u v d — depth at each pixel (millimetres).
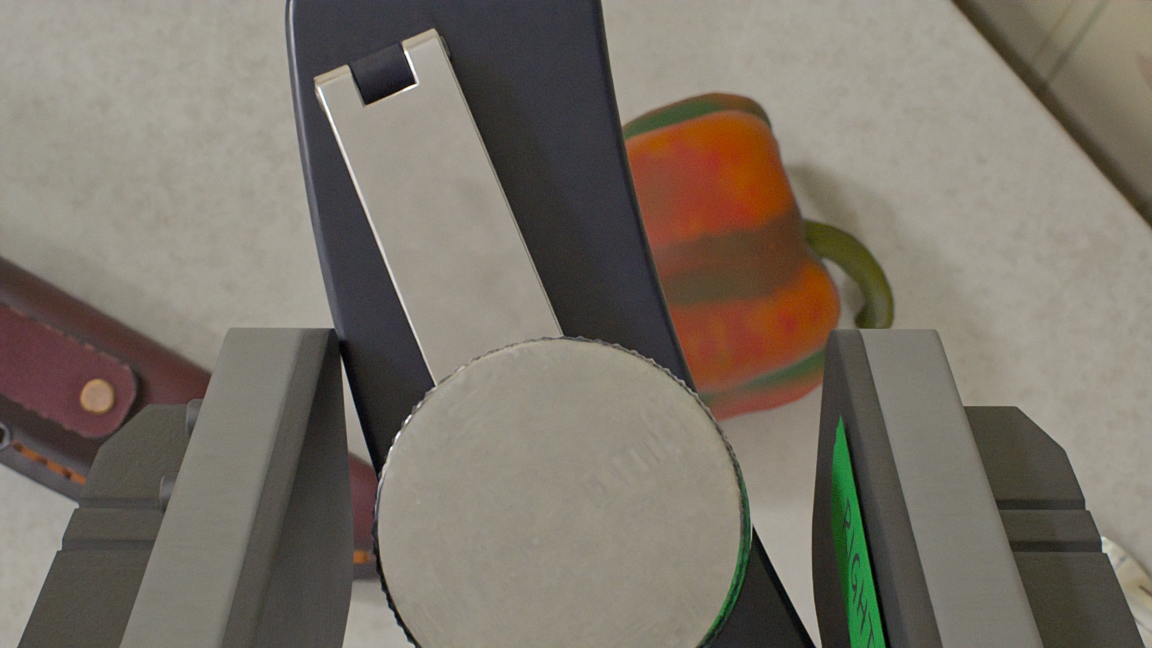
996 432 114
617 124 122
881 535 99
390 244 116
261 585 94
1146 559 445
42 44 477
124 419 436
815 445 453
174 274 466
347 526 126
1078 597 100
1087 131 499
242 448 105
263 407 109
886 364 113
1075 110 497
